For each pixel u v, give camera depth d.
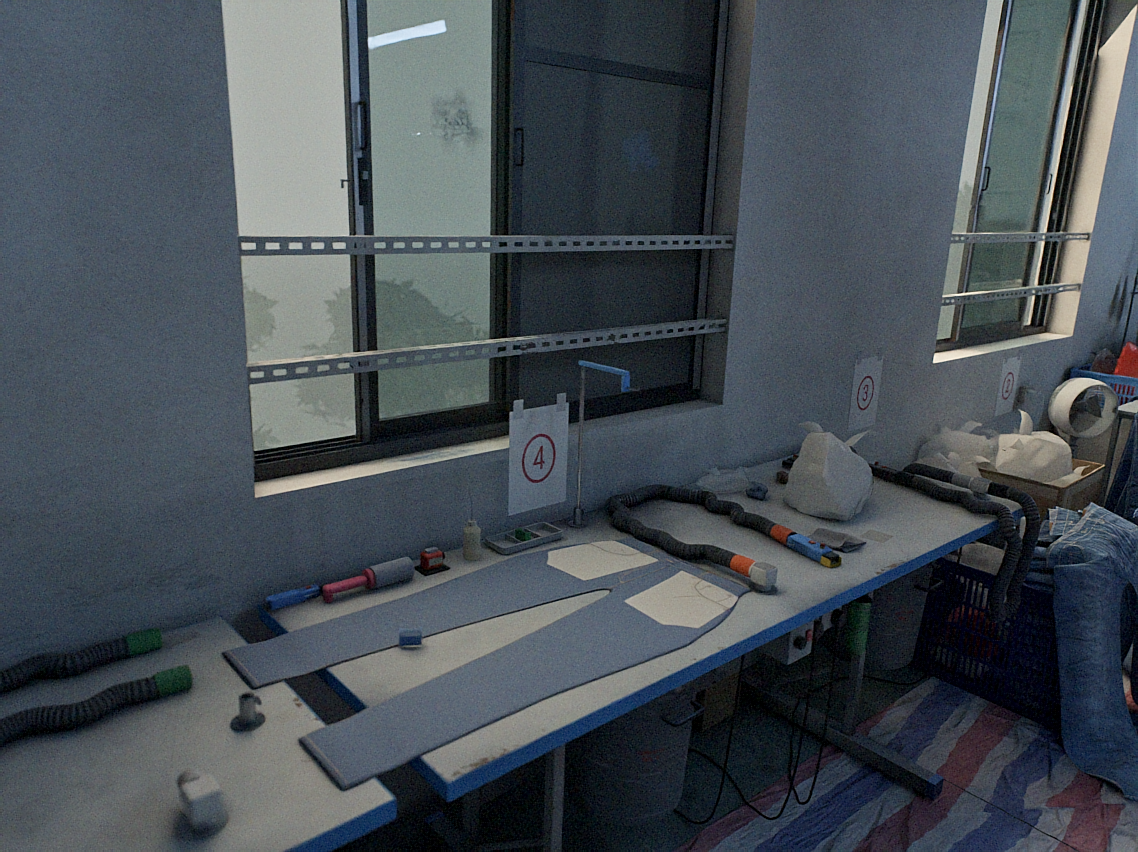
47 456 1.602
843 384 3.370
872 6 2.961
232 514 1.856
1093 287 4.863
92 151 1.545
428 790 2.398
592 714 1.541
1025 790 2.559
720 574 2.134
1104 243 4.824
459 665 1.682
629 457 2.648
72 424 1.617
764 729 2.803
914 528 2.489
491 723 1.501
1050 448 3.655
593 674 1.659
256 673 1.620
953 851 2.307
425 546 2.211
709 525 2.458
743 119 2.673
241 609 1.917
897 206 3.345
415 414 2.287
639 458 2.679
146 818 1.257
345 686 1.600
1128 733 2.717
